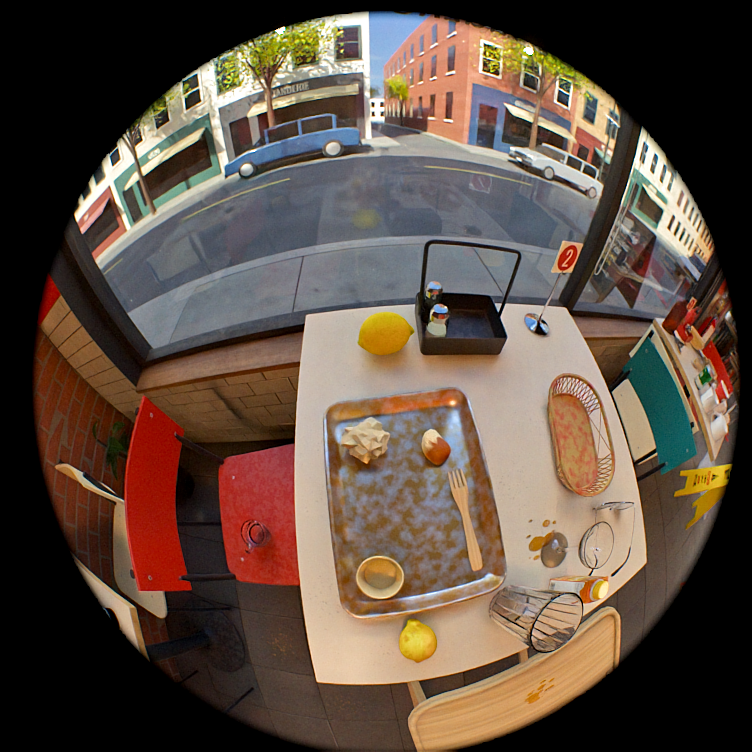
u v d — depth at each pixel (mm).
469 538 324
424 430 419
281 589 811
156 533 306
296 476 380
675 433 370
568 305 772
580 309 801
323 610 269
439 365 484
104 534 441
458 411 433
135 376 656
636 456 620
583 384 461
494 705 141
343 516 347
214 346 728
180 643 368
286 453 686
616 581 229
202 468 1076
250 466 661
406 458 396
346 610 255
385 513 352
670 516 740
